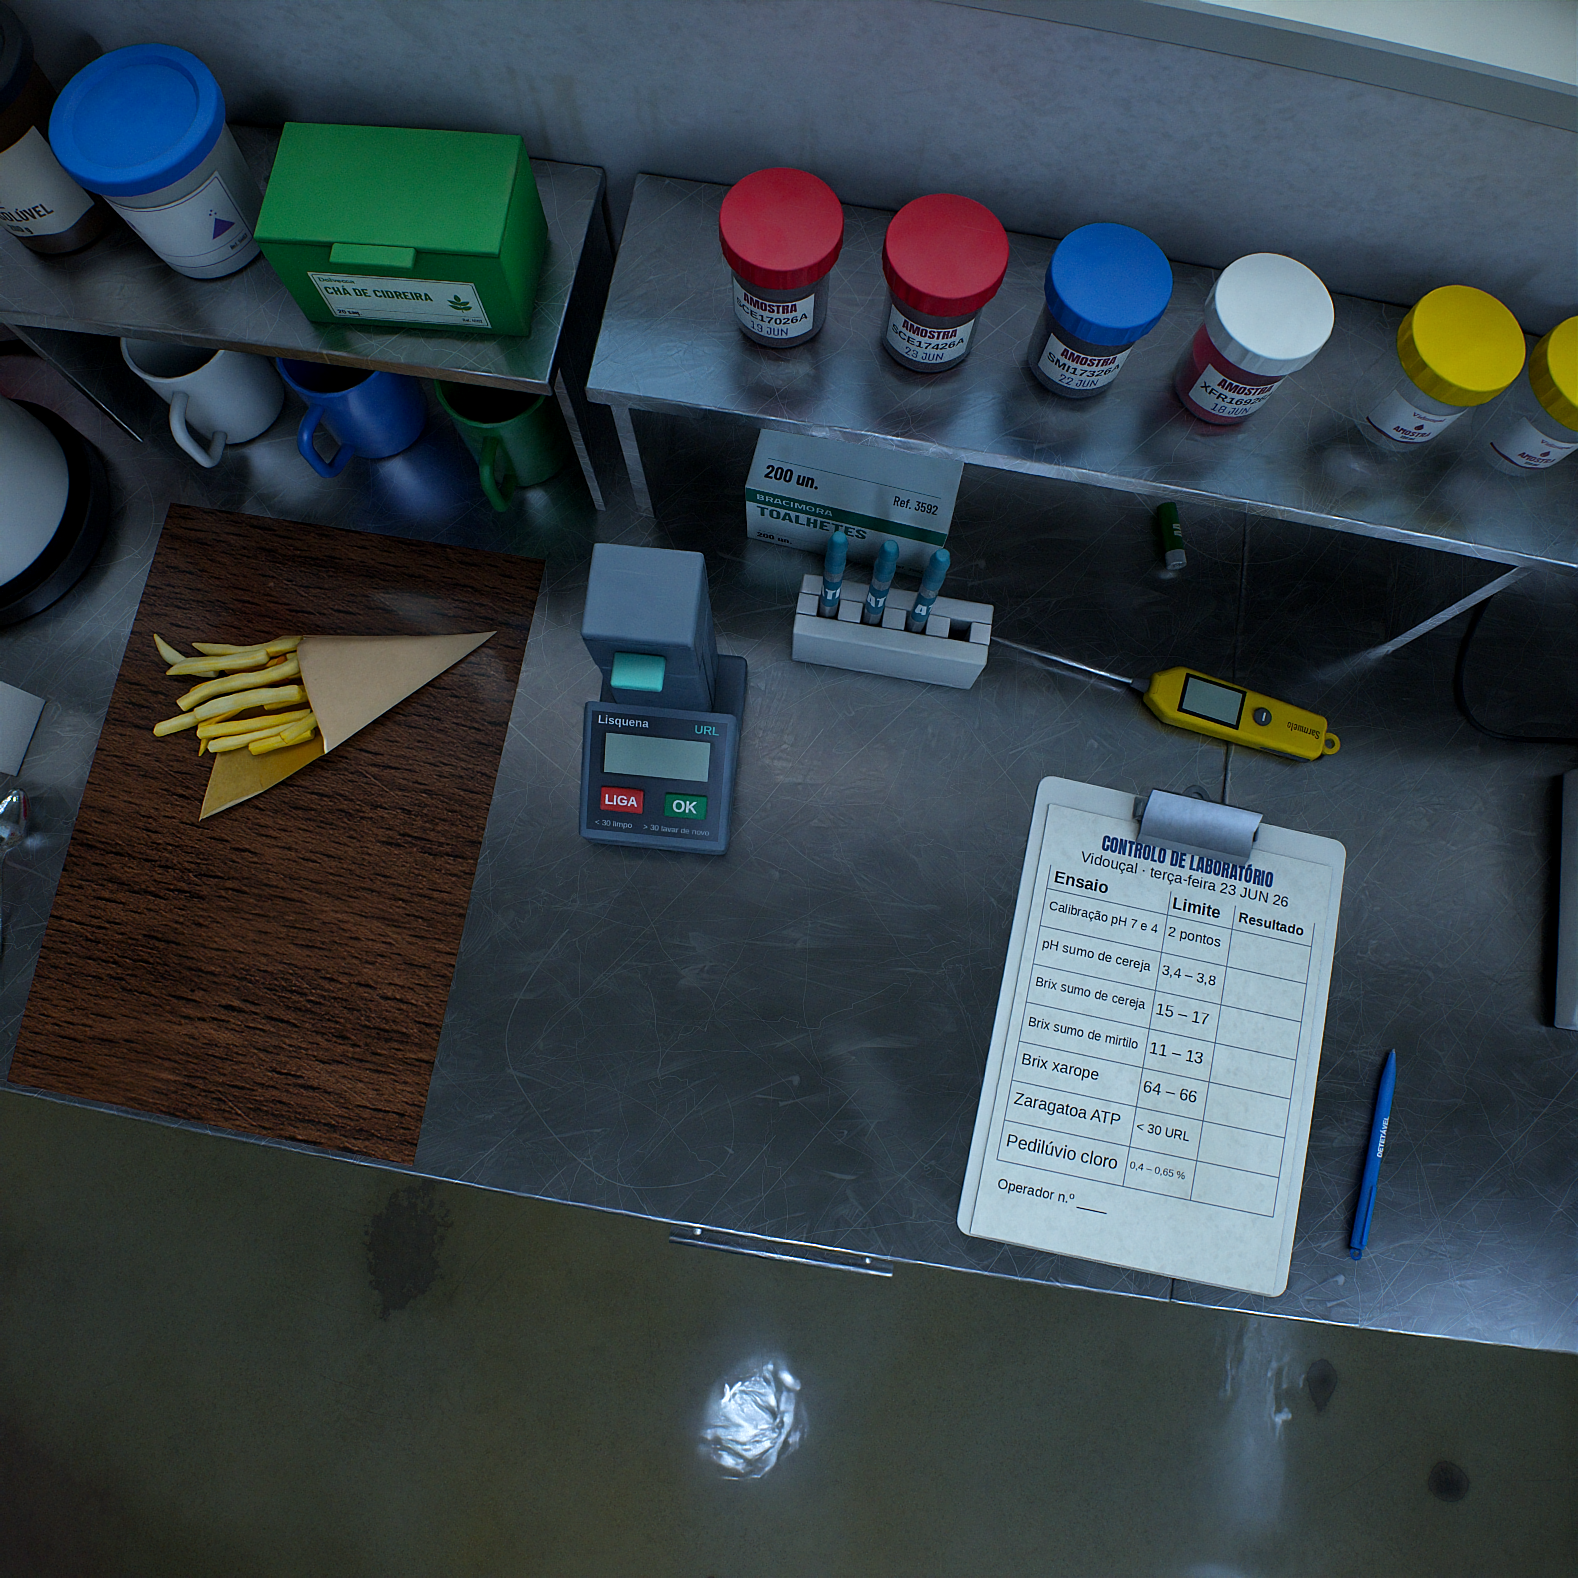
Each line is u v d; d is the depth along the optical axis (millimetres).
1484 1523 1475
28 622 754
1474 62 444
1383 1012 723
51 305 583
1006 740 753
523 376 580
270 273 589
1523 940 734
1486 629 778
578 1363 1496
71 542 748
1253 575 781
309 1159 1540
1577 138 471
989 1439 1488
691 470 787
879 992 718
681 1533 1456
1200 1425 1497
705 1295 1518
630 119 571
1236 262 520
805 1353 1506
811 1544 1457
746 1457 1477
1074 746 754
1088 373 558
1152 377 588
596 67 539
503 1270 1518
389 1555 1439
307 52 553
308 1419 1472
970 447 577
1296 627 774
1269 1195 694
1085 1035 711
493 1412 1481
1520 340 517
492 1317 1505
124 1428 1461
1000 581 776
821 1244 687
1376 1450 1493
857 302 593
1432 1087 714
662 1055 707
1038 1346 1514
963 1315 1520
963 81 512
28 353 796
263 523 771
